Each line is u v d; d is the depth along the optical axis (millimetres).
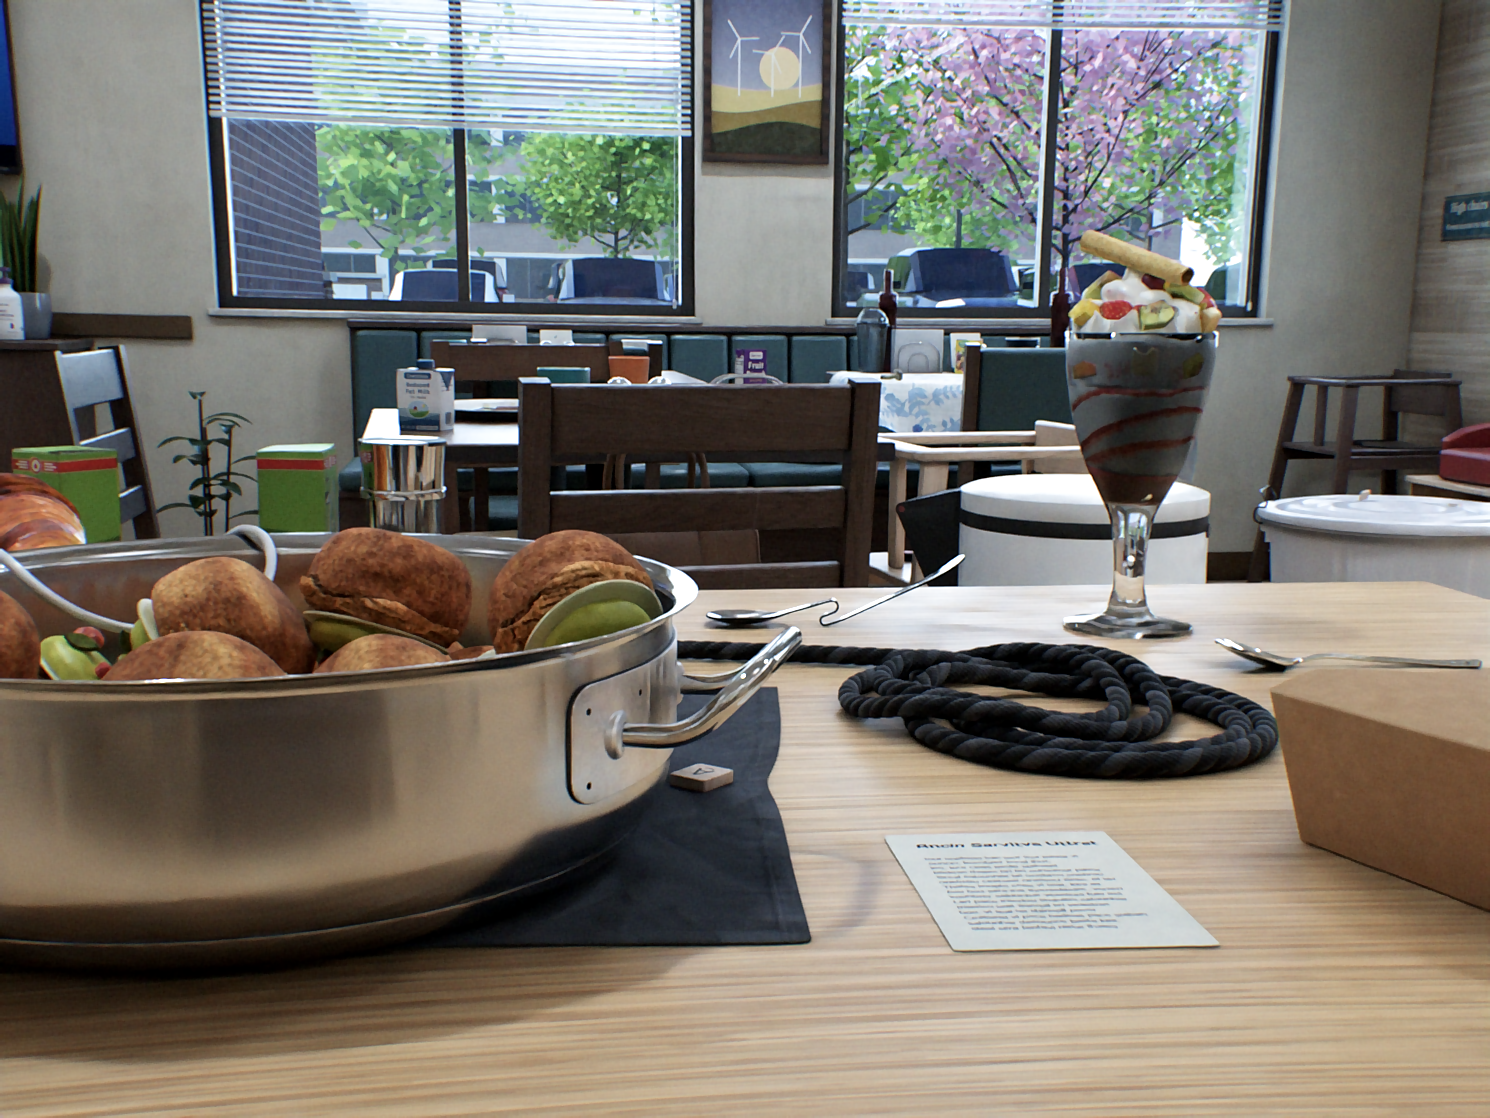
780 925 546
